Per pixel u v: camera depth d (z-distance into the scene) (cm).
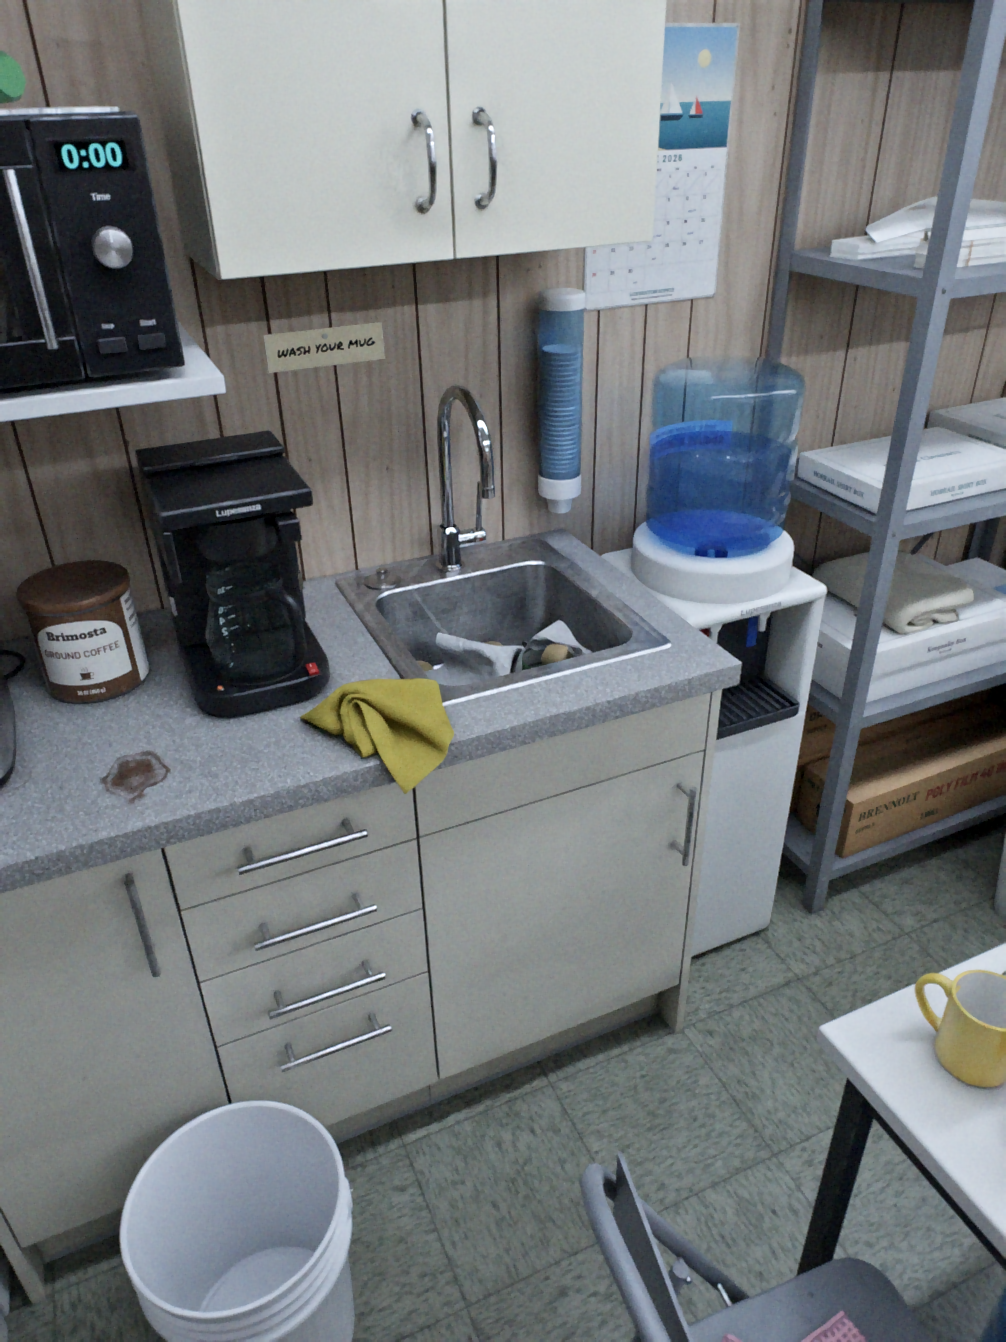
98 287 107.7
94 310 108.6
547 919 164.7
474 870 151.8
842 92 177.3
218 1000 142.3
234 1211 155.6
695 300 184.8
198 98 111.5
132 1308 155.7
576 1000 179.0
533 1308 154.4
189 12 107.4
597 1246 162.5
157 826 119.4
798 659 184.9
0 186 99.8
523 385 178.1
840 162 183.9
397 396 169.1
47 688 145.1
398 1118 183.6
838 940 219.3
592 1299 155.4
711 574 168.1
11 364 107.6
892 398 217.3
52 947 126.0
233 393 157.4
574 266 171.5
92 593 138.0
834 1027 111.5
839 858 225.1
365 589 173.6
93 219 104.5
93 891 124.6
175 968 136.1
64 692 142.4
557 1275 158.7
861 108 180.4
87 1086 139.5
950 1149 98.5
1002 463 189.1
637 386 188.3
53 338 104.4
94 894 124.9
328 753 131.0
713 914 209.0
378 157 122.3
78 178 102.2
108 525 158.9
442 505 174.2
